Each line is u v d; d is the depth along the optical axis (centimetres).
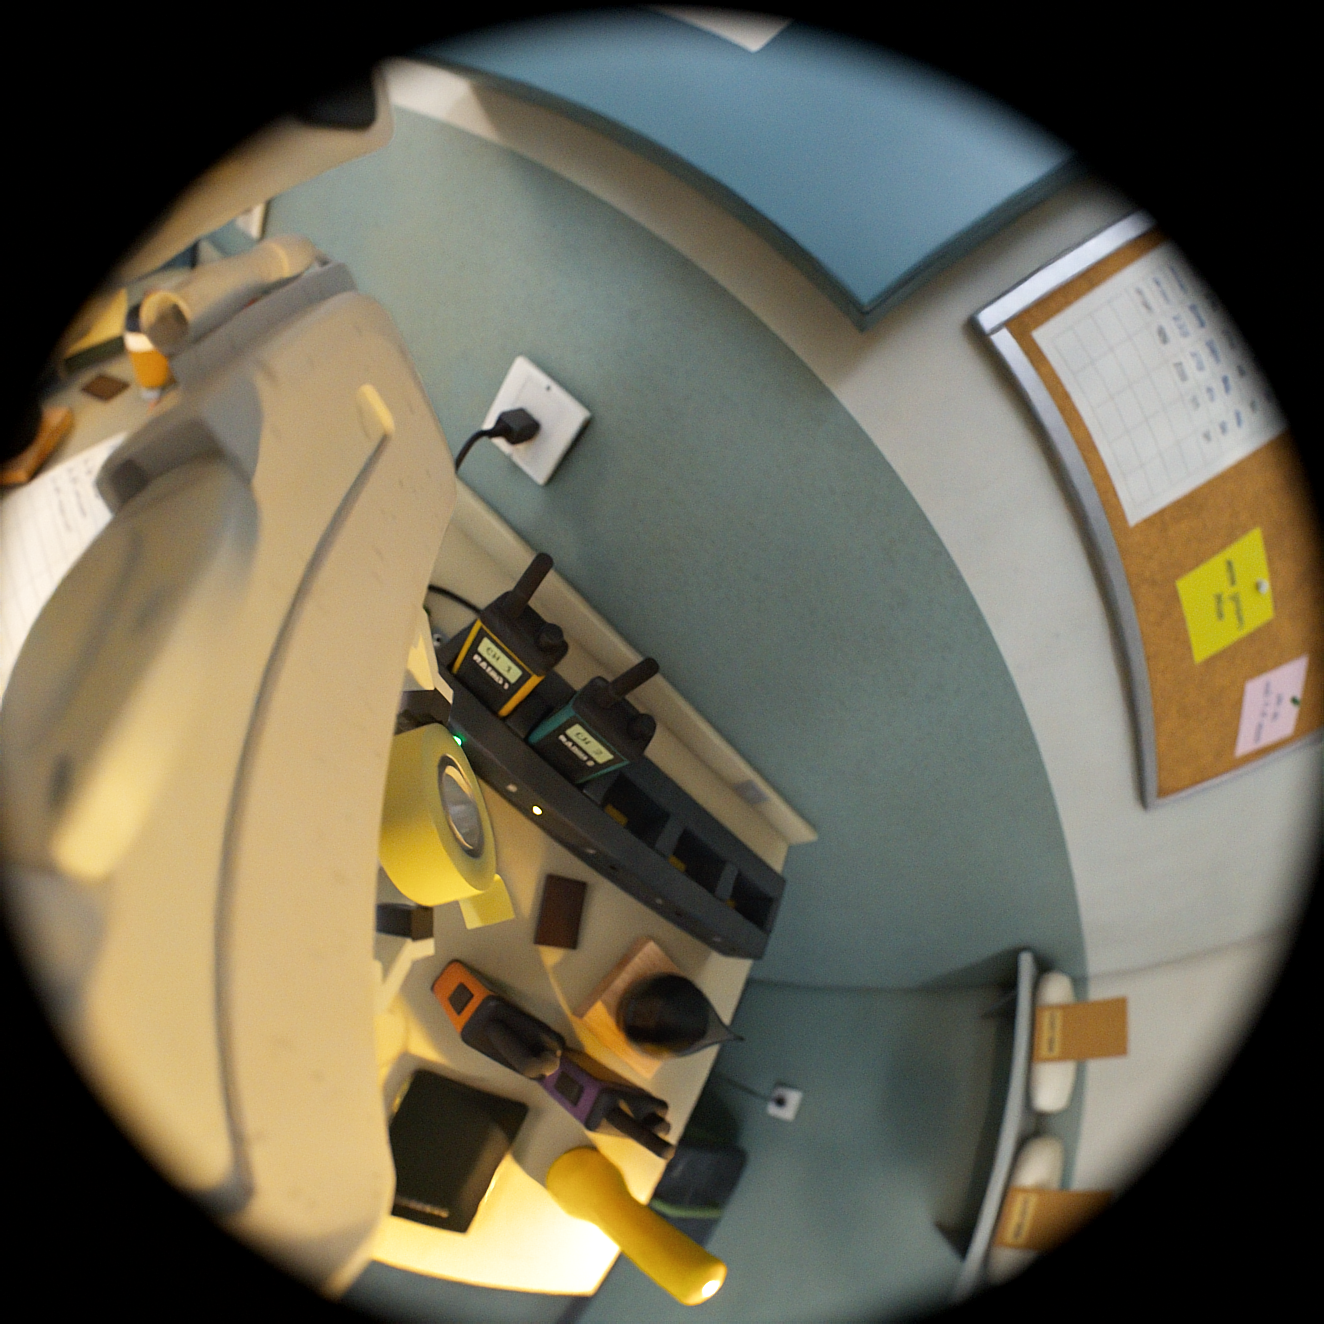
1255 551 9.6
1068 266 8.6
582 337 24.9
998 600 24.8
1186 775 20.7
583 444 31.3
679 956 38.0
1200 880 24.9
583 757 29.8
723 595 35.8
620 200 16.6
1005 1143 26.6
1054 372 13.2
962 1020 65.2
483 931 28.7
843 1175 51.9
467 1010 18.0
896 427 21.3
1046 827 34.5
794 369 21.6
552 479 34.8
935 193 6.8
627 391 26.9
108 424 16.1
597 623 42.3
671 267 19.4
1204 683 16.5
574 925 32.8
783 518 29.1
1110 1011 30.1
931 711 33.6
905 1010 78.3
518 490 37.0
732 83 5.7
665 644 42.4
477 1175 17.6
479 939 28.3
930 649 30.1
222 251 22.3
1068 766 29.1
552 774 31.8
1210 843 22.2
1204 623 14.6
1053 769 30.2
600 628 42.5
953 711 32.4
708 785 49.2
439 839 9.4
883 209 8.2
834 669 35.7
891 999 83.6
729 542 32.3
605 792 34.0
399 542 8.4
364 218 19.6
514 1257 14.7
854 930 68.5
